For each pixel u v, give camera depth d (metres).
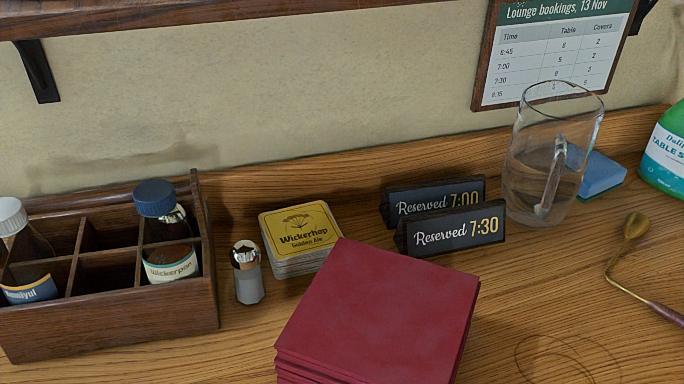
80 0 0.442
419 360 0.502
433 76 0.777
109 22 0.442
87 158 0.707
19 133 0.663
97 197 0.580
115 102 0.672
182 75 0.675
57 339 0.596
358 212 0.815
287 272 0.705
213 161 0.762
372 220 0.801
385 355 0.505
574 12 0.760
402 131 0.821
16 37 0.430
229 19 0.467
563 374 0.606
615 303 0.686
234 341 0.634
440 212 0.728
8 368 0.603
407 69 0.758
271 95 0.725
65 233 0.690
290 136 0.772
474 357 0.622
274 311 0.669
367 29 0.705
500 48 0.762
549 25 0.761
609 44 0.810
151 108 0.690
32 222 0.669
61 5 0.433
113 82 0.657
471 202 0.800
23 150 0.677
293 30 0.679
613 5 0.770
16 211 0.526
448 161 0.839
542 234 0.783
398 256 0.605
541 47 0.780
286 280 0.708
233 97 0.711
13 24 0.424
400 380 0.485
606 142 0.911
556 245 0.766
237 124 0.737
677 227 0.799
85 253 0.631
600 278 0.719
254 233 0.776
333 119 0.774
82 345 0.610
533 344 0.637
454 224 0.737
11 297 0.566
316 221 0.739
